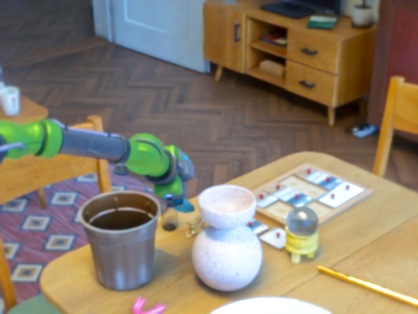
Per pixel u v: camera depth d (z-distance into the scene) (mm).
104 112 4100
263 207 1710
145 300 1424
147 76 4601
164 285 1466
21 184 1838
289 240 1509
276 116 4023
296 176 1850
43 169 1868
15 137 1067
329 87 3717
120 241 1374
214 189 1424
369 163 3512
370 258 1541
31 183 1859
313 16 3905
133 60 4875
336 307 1398
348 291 1441
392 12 3252
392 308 1393
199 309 1397
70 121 3992
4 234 2976
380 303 1407
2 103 2875
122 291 1450
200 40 4535
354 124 3918
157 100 4247
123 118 4021
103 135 1214
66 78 4585
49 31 5476
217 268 1379
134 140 1253
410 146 3672
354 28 3751
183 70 4692
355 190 1773
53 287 1465
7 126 1069
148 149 1233
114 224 1516
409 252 1559
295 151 3636
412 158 3554
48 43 5218
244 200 1423
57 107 4170
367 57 3783
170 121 3979
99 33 5327
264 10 4070
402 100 2136
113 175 3419
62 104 4209
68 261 1545
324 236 1618
